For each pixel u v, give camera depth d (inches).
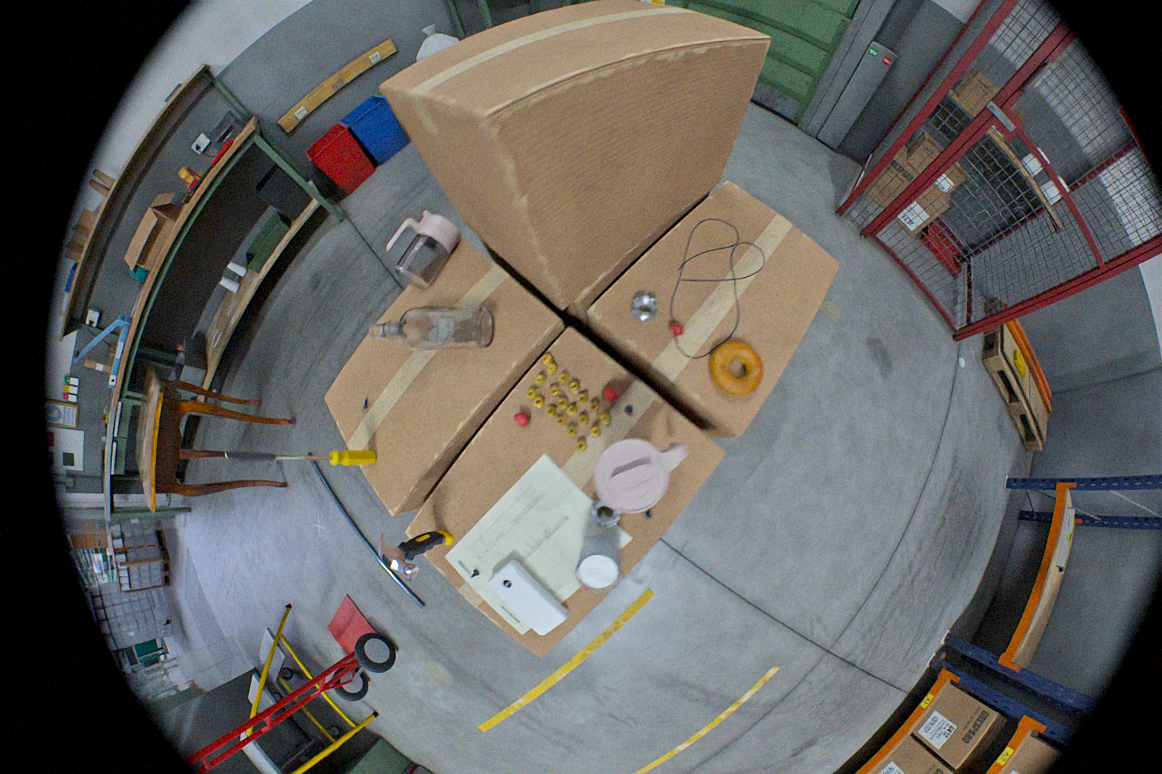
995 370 38.65
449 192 16.55
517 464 17.95
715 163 19.22
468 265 21.10
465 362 19.36
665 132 12.22
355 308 42.69
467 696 28.36
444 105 6.51
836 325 42.10
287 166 27.02
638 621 32.76
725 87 11.49
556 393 18.35
